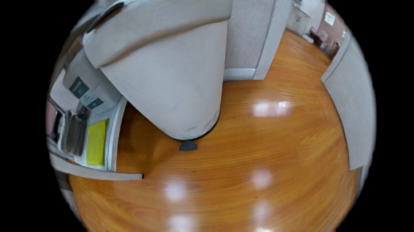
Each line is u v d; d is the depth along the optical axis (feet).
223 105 1.355
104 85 0.568
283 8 0.424
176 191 0.912
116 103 0.778
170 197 0.876
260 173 0.978
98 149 0.547
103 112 0.753
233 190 0.916
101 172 0.390
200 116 0.750
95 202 0.545
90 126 0.618
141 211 0.741
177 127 0.761
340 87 1.031
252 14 0.627
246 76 1.501
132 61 0.234
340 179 0.594
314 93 1.515
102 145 0.572
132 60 0.231
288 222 0.602
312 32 3.947
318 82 1.728
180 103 0.520
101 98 0.599
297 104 1.368
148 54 0.239
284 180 0.906
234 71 1.395
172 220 0.740
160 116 0.586
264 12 0.572
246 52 1.120
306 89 1.546
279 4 0.394
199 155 1.090
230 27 0.803
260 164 1.022
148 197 0.849
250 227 0.680
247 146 1.119
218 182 0.961
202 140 1.162
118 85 0.328
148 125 1.249
